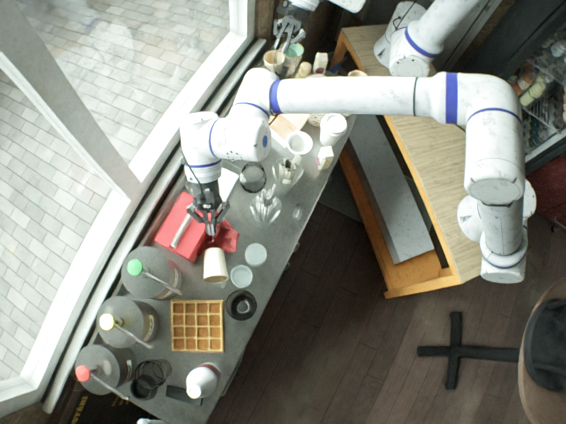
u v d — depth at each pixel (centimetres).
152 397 93.4
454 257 122.7
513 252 87.2
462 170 133.5
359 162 198.9
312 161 123.7
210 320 104.2
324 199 215.8
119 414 124.0
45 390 84.4
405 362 192.4
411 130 136.4
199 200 86.3
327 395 184.0
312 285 201.3
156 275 90.3
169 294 99.7
